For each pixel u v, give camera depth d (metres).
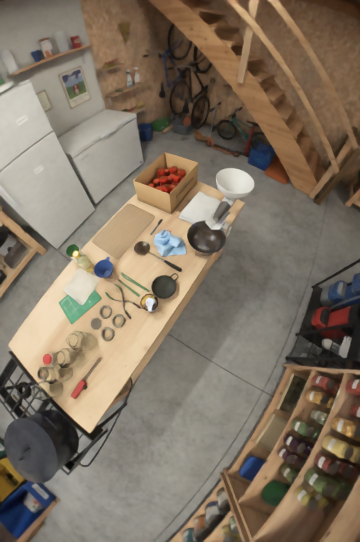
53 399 0.794
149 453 1.313
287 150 2.226
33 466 0.525
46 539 0.748
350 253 2.168
